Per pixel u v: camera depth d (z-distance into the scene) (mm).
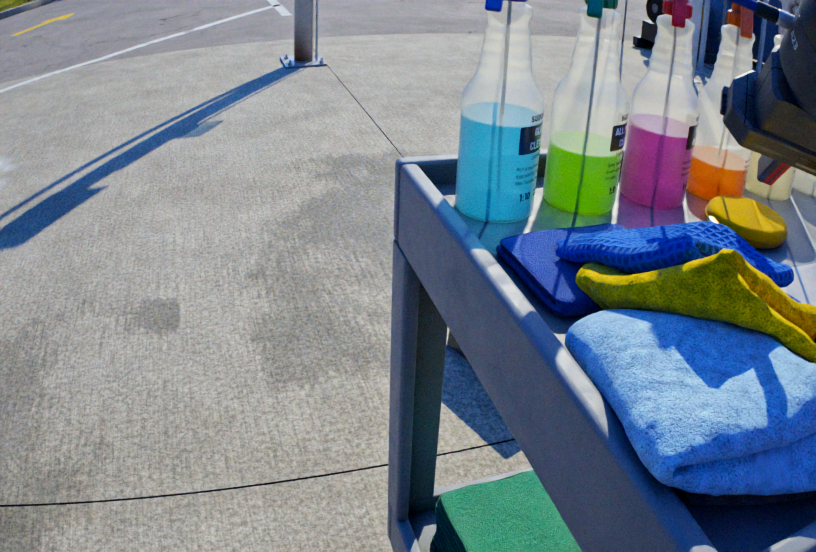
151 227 2461
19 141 3413
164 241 2368
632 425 386
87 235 2397
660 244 502
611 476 396
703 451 346
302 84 4241
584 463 430
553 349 480
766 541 354
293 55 4951
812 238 738
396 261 837
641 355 431
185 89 4189
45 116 3823
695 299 446
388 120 3605
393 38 5679
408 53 5135
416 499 1084
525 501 970
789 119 372
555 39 6122
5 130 3628
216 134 3380
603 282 529
